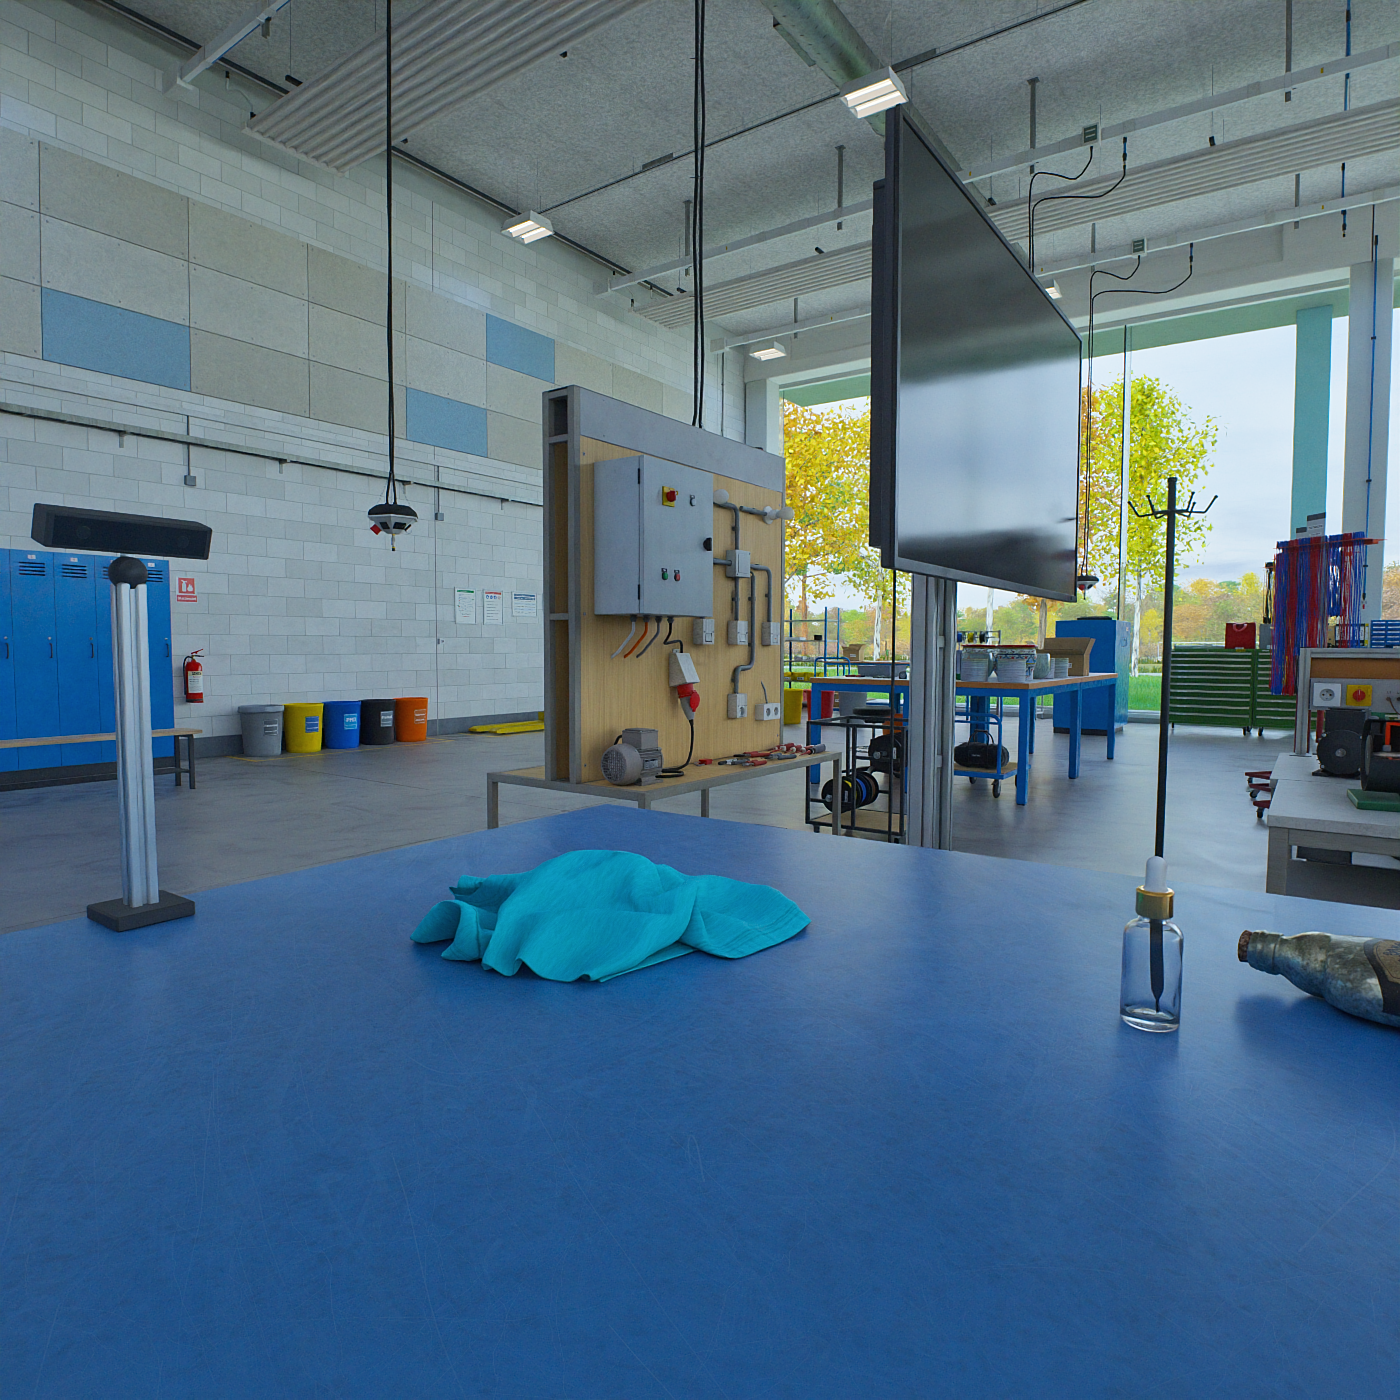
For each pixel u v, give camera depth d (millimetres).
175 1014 523
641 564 2897
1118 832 5168
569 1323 285
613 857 701
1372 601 10745
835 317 12761
